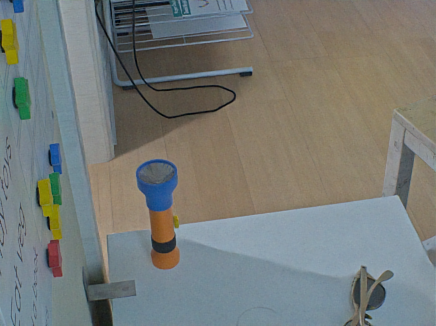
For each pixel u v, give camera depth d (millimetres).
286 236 938
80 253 867
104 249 1804
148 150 2101
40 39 713
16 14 531
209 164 2044
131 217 1890
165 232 869
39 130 592
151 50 2529
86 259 929
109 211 1910
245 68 2371
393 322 825
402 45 2506
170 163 840
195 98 2294
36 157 555
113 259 917
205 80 2371
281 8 2735
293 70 2400
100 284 883
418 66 2400
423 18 2652
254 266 900
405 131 1221
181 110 2247
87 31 1815
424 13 2682
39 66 642
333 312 840
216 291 871
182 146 2110
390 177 1303
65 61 761
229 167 2031
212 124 2186
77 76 1887
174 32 2352
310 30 2601
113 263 912
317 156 2055
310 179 1980
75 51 1843
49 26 729
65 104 787
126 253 924
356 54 2467
